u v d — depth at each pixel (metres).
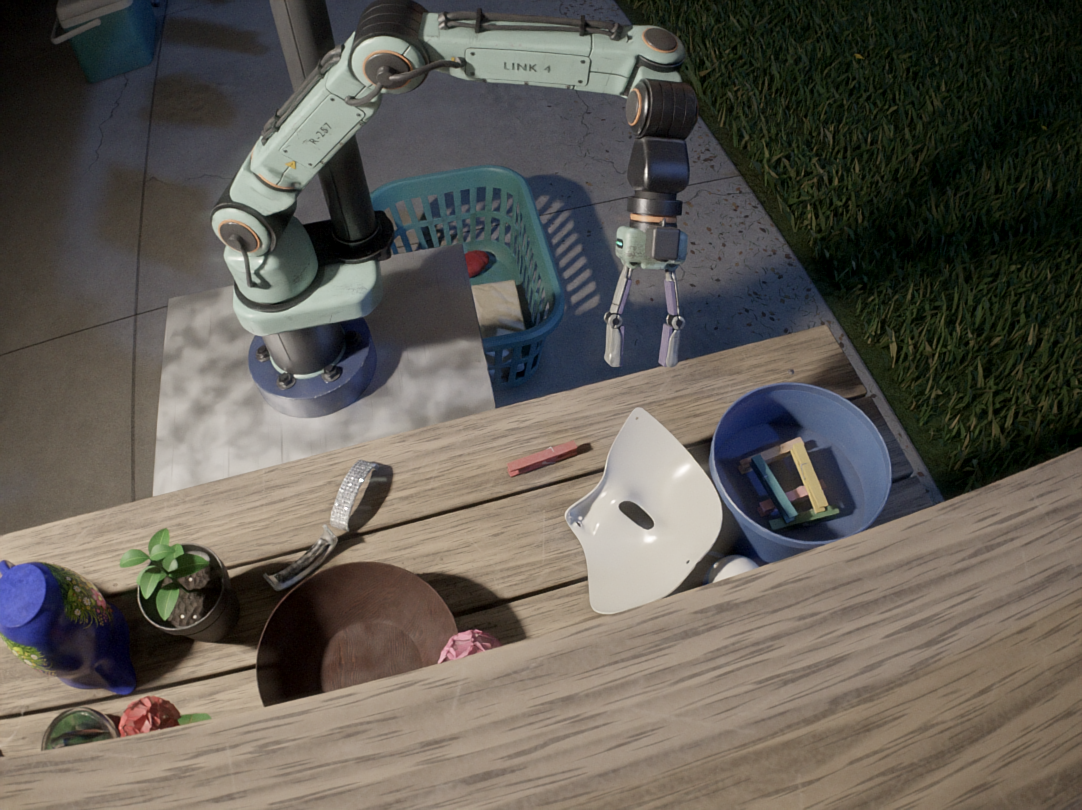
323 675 0.675
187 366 1.074
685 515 0.720
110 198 2.321
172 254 2.164
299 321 0.903
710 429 0.818
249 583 0.727
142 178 2.368
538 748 0.246
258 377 1.005
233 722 0.250
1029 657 0.256
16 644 0.577
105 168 2.411
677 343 0.680
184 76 2.701
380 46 0.596
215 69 2.714
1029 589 0.271
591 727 0.250
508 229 2.184
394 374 1.061
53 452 1.793
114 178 2.377
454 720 0.252
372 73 0.616
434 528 0.759
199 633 0.652
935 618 0.267
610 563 0.733
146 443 1.807
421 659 0.684
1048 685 0.250
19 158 2.485
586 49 0.612
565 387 1.884
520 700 0.256
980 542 0.283
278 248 0.852
